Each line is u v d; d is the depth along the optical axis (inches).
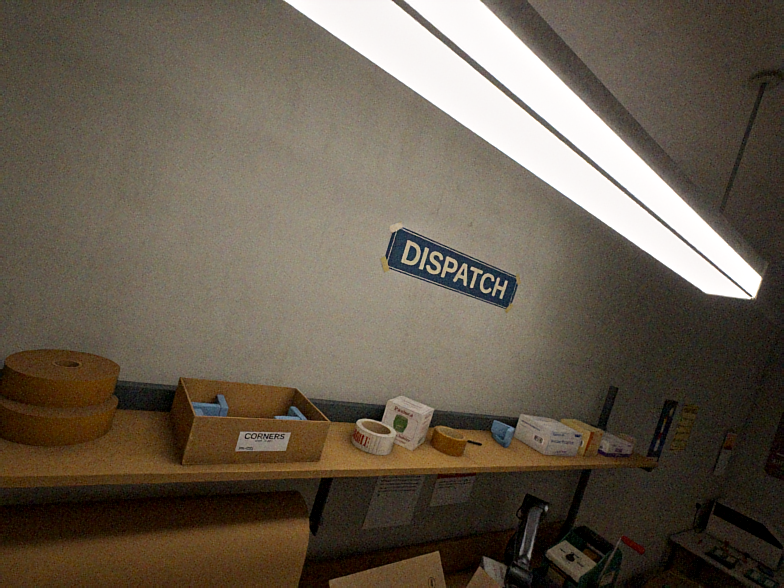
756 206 60.79
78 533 25.56
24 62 26.74
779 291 101.32
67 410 25.54
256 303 38.32
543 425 54.96
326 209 40.19
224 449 27.97
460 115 20.76
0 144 26.91
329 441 37.34
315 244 40.31
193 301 35.30
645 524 104.67
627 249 72.40
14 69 26.56
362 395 47.24
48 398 25.14
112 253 31.45
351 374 45.81
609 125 22.15
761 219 64.60
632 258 73.98
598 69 41.61
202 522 29.84
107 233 31.02
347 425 42.84
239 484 41.15
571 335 68.31
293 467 30.60
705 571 135.43
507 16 16.89
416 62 17.28
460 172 48.36
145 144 31.17
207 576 29.12
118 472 23.89
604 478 86.23
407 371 50.23
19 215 28.12
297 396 38.07
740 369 120.90
